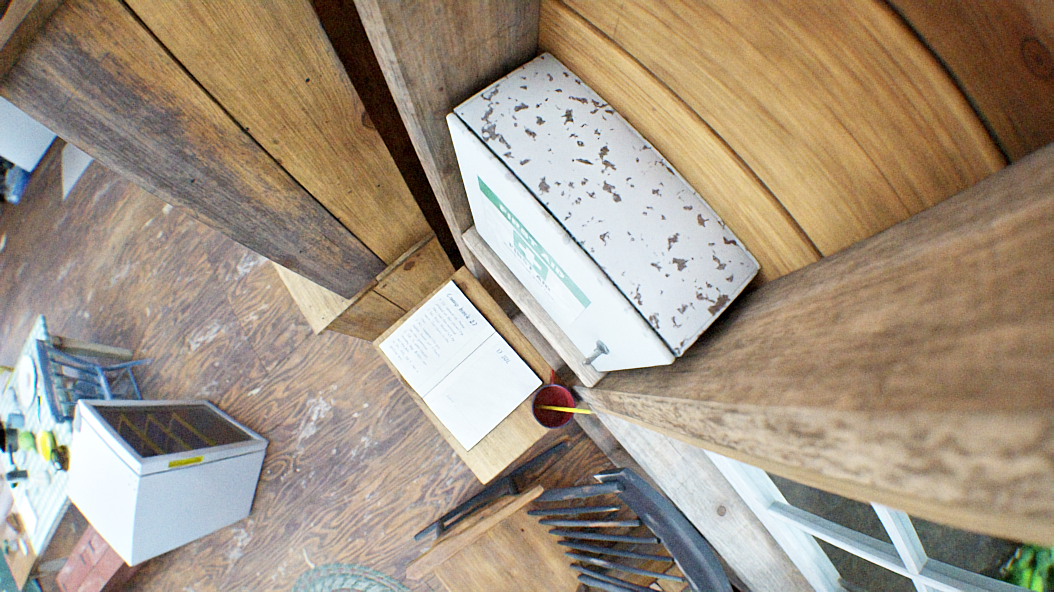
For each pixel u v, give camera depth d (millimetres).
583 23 290
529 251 434
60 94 165
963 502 67
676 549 805
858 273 179
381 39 242
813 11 140
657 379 357
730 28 191
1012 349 56
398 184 741
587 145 335
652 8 226
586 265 316
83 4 131
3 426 797
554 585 1270
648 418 386
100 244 1883
